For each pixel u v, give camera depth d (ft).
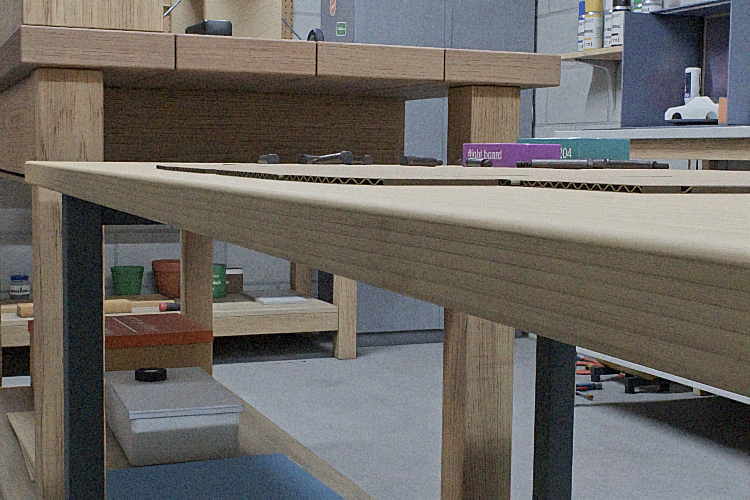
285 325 13.628
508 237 0.720
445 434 4.886
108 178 2.162
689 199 1.090
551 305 0.673
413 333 15.134
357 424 10.586
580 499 8.364
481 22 15.026
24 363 13.367
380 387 12.281
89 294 3.642
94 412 3.680
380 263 0.917
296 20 15.406
